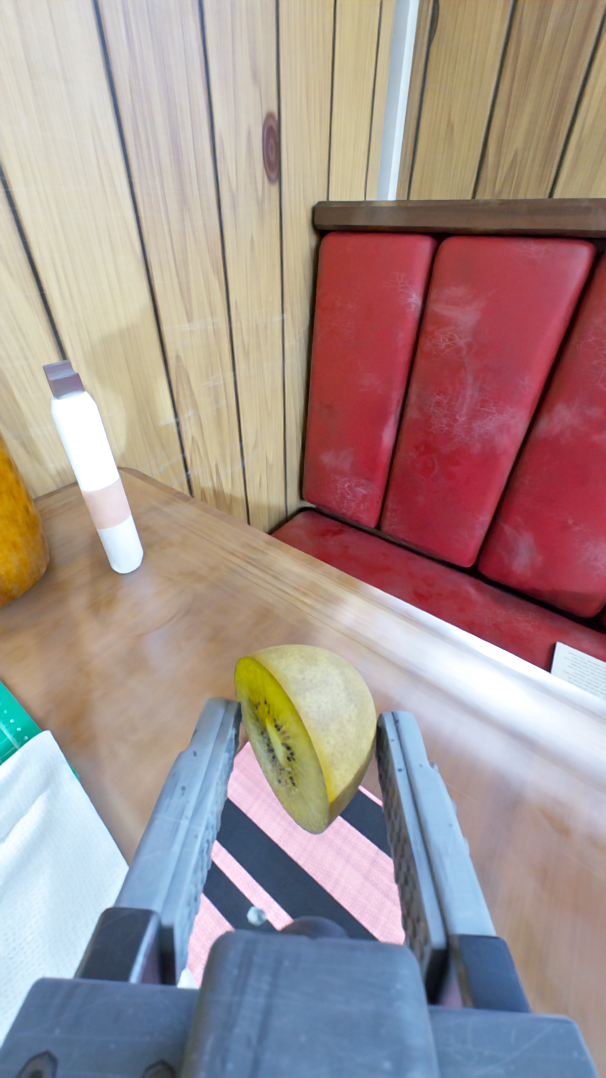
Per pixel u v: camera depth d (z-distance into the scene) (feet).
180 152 1.604
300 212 2.245
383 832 0.741
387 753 0.358
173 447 2.131
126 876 0.240
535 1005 0.584
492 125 2.323
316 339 2.610
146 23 1.360
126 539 1.211
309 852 0.715
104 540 1.177
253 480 2.822
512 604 2.517
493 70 2.214
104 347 1.646
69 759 0.837
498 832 0.752
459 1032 0.172
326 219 2.260
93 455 1.026
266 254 2.159
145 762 0.835
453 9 2.189
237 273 2.050
